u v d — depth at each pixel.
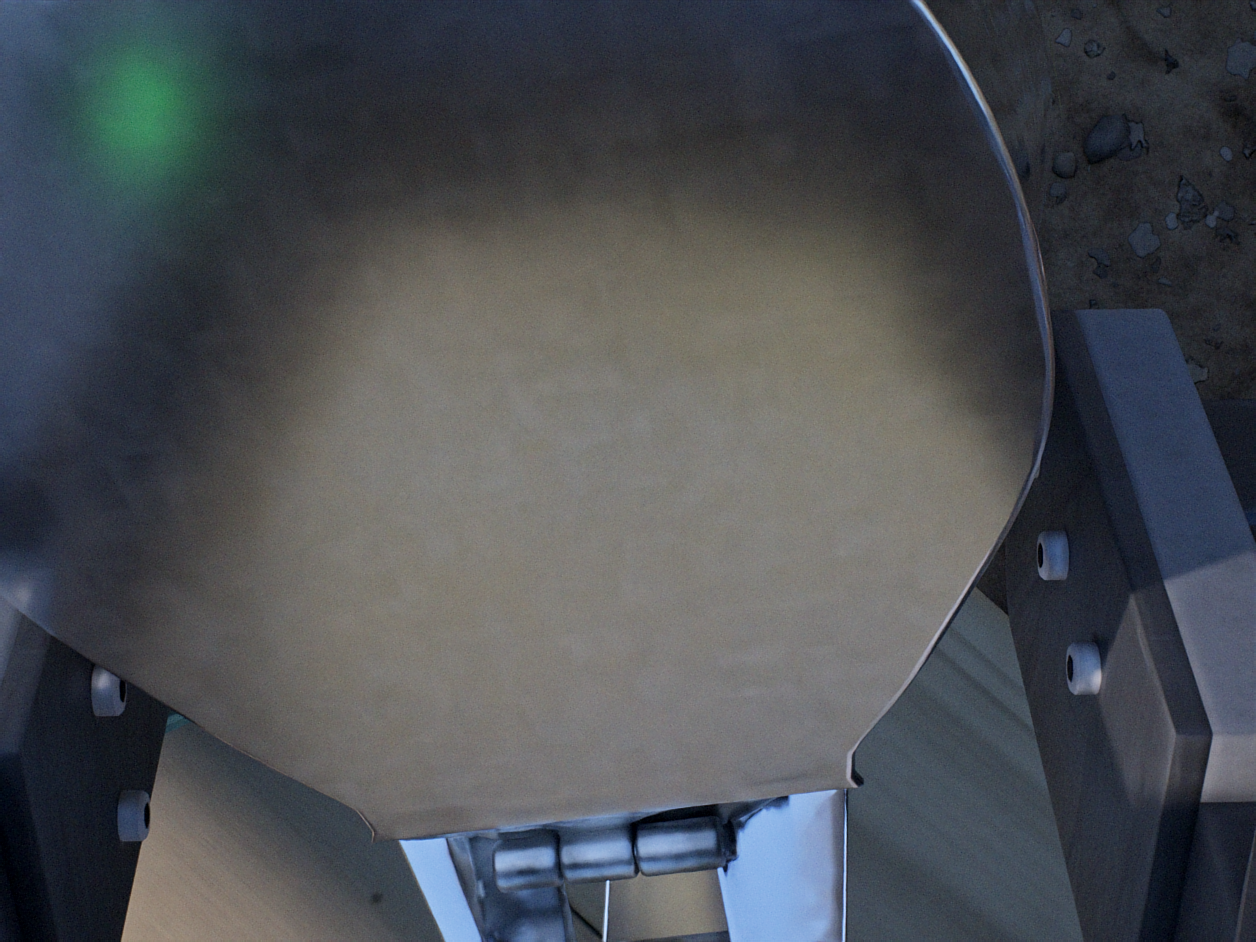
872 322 0.087
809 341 0.088
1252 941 0.089
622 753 0.108
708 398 0.090
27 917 0.104
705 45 0.077
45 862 0.103
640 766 0.109
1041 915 0.477
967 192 0.082
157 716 0.130
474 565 0.098
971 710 0.477
